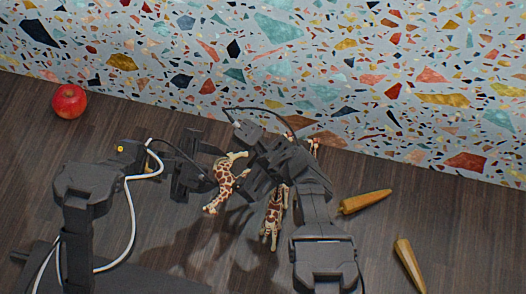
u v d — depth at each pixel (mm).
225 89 2048
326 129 2045
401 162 2050
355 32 1795
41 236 1941
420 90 1860
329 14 1780
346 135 2039
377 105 1934
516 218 1949
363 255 1897
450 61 1775
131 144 1721
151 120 2142
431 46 1761
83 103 2112
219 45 1944
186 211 1976
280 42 1880
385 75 1859
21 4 2043
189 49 1983
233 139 1737
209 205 1832
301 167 1624
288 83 1968
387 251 1902
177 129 2123
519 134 1869
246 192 1731
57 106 2101
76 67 2154
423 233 1929
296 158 1664
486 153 1942
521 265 1875
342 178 2025
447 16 1693
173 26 1943
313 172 1611
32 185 2027
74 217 1483
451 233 1928
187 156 1720
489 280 1854
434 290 1842
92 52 2094
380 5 1723
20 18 2081
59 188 1474
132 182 2028
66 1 1988
